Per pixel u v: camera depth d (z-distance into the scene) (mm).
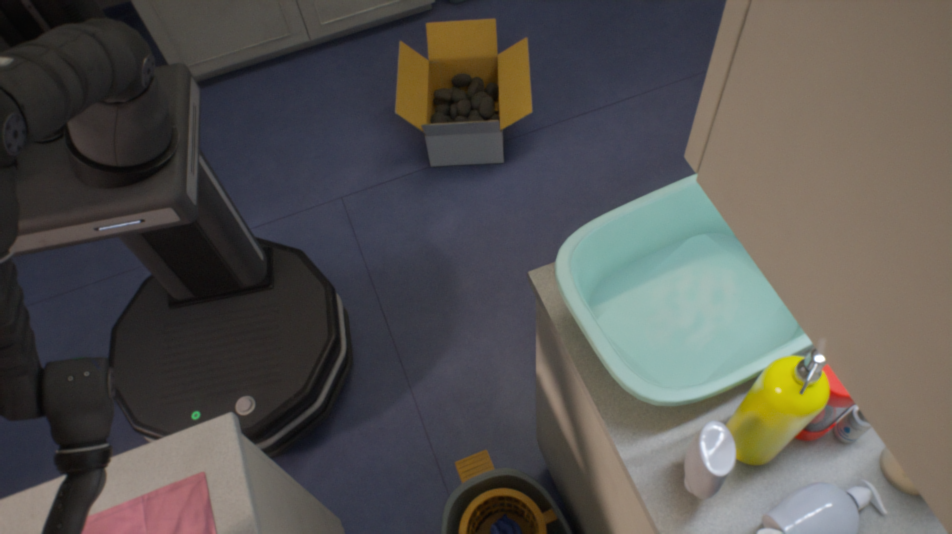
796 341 886
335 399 1872
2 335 770
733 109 390
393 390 1974
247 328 1814
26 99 724
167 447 1092
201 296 1851
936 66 255
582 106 2480
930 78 259
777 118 355
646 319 1039
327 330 1797
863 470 913
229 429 1101
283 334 1799
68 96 795
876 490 880
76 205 1094
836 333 373
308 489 1846
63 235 1115
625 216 1006
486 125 2152
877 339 342
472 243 2211
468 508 1523
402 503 1812
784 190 371
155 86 1044
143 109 1040
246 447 1124
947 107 257
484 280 2139
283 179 2393
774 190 380
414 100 2266
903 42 265
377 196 2331
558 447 1437
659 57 2580
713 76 400
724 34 376
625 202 2255
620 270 1084
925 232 288
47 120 756
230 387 1732
